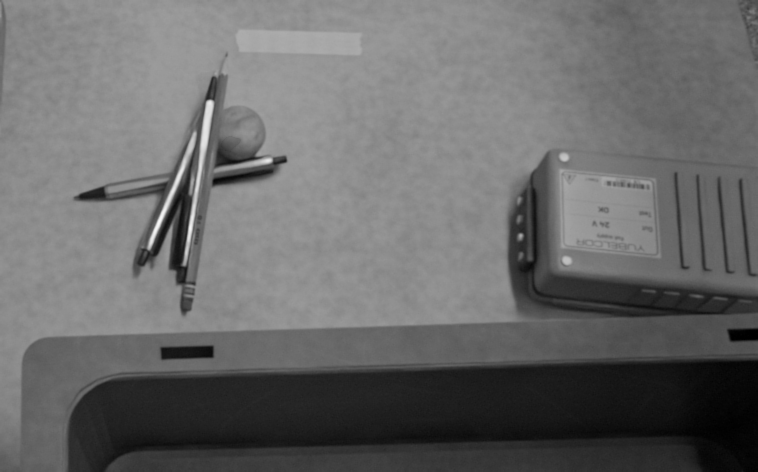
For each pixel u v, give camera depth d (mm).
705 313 651
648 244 636
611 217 644
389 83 748
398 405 552
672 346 490
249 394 528
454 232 700
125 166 733
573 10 764
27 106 757
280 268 696
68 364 502
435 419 580
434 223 703
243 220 712
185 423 580
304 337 501
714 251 632
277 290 690
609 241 638
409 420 581
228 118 705
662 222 641
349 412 563
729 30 750
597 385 523
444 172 718
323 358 497
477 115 734
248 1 783
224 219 713
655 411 572
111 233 713
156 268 701
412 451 626
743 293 623
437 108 738
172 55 767
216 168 715
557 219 647
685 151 714
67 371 501
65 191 728
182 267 693
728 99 728
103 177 731
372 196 714
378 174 720
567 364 491
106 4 789
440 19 767
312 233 705
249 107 746
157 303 691
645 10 760
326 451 628
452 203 708
